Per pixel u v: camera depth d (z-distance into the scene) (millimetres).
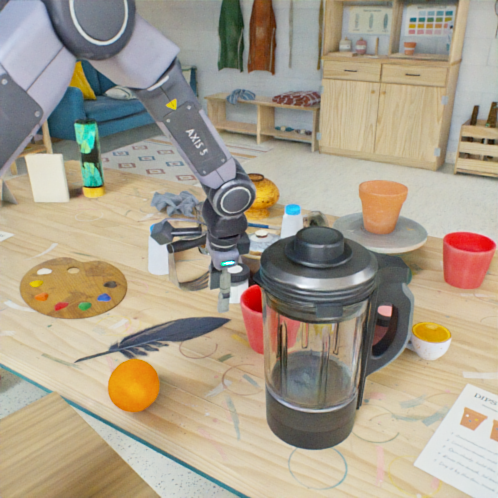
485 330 990
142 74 489
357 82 4444
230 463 713
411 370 886
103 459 740
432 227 3336
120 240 1369
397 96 4308
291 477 692
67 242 1361
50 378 886
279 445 741
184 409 807
